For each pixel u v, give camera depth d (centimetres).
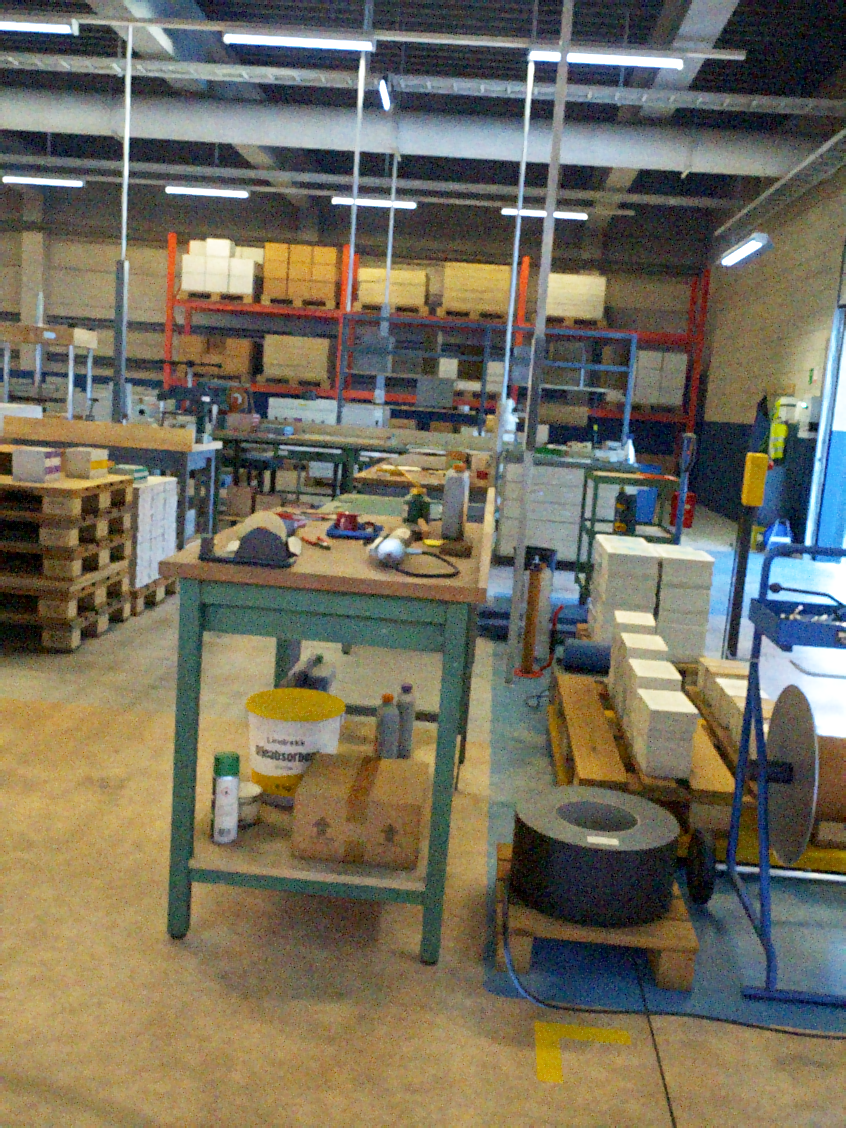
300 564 239.3
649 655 365.9
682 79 948.8
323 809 247.3
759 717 267.8
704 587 499.3
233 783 253.1
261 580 229.1
